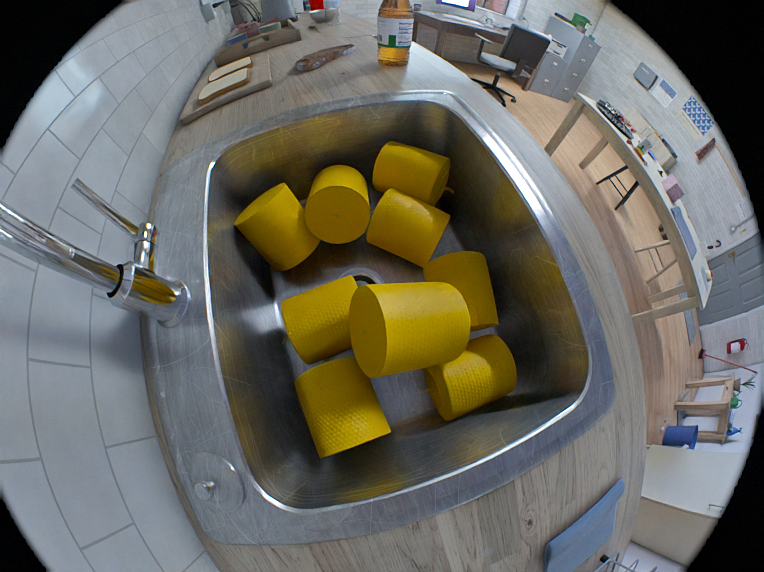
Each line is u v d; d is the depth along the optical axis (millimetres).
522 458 175
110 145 131
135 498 114
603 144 989
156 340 199
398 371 229
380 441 304
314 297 292
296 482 217
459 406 266
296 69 303
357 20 423
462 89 279
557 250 213
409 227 311
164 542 113
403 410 350
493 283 346
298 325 280
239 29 319
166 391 189
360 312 247
